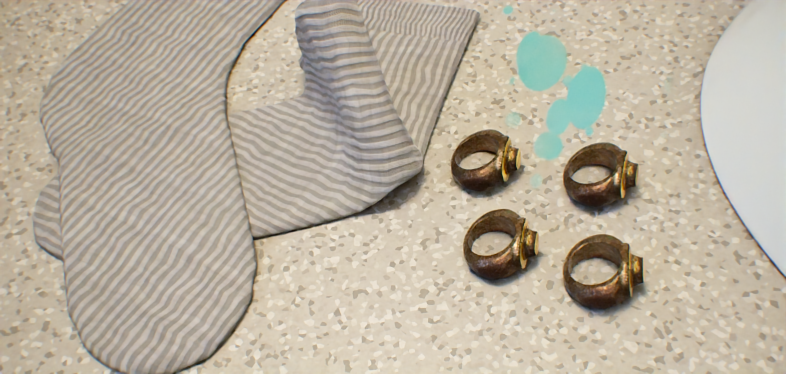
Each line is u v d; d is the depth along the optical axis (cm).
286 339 31.9
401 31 40.9
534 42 40.0
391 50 40.2
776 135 32.1
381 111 33.8
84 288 33.7
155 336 32.1
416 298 32.4
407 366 30.7
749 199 32.5
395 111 34.4
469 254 32.5
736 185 33.1
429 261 33.3
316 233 34.7
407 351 31.1
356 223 34.8
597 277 32.1
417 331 31.5
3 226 36.6
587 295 30.8
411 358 30.9
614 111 37.0
